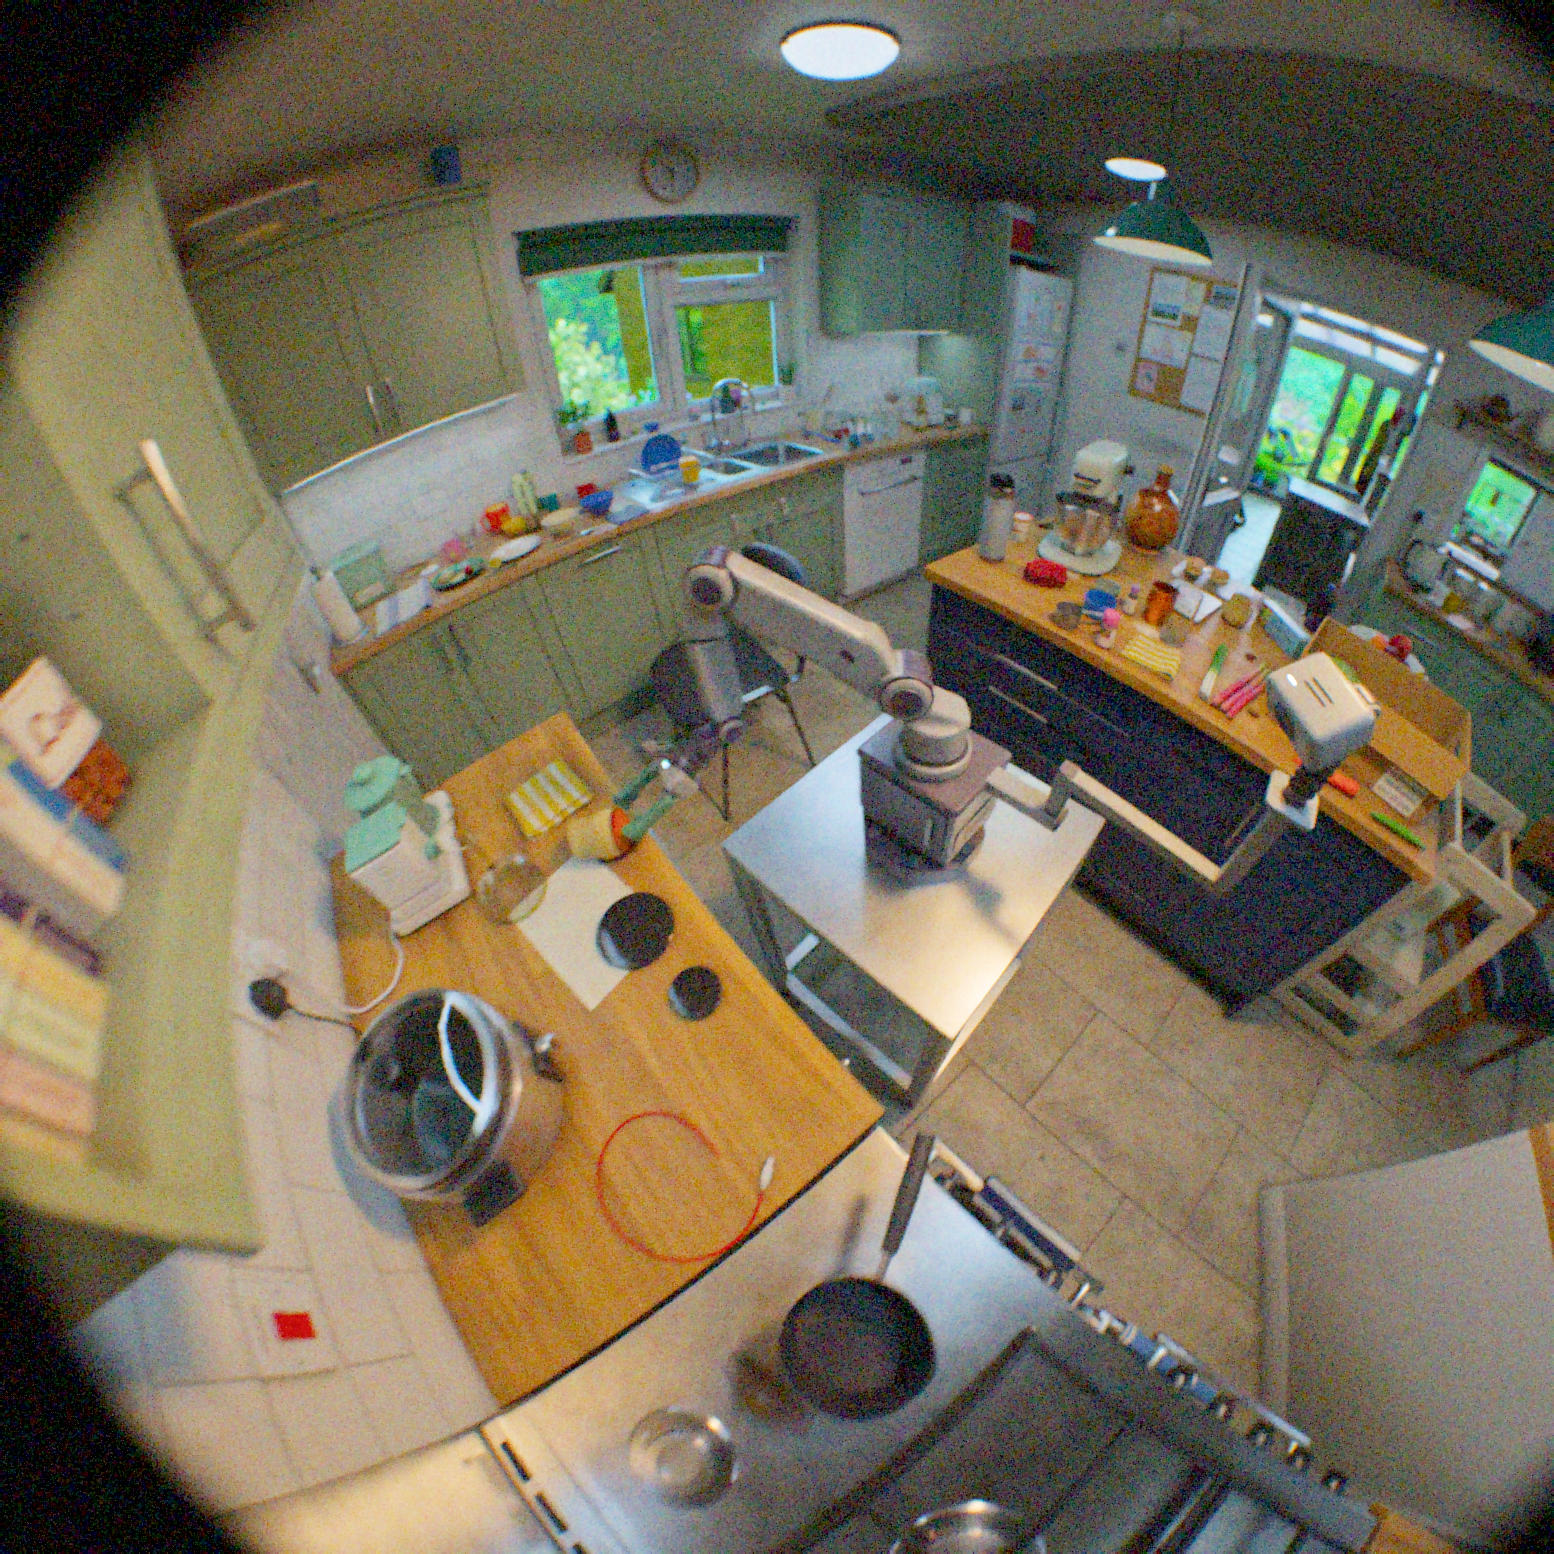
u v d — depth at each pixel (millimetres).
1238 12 350
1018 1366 382
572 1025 630
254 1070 339
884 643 692
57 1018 64
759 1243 477
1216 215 1681
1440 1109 1138
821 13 586
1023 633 1375
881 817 925
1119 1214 1119
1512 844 1777
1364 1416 435
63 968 75
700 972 683
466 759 1827
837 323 2254
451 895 709
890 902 913
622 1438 307
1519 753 1554
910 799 831
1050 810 765
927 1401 361
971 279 2310
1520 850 1028
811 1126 567
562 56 574
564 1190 488
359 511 1410
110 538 132
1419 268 1180
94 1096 68
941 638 1623
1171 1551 195
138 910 124
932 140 1395
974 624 1500
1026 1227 573
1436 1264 495
